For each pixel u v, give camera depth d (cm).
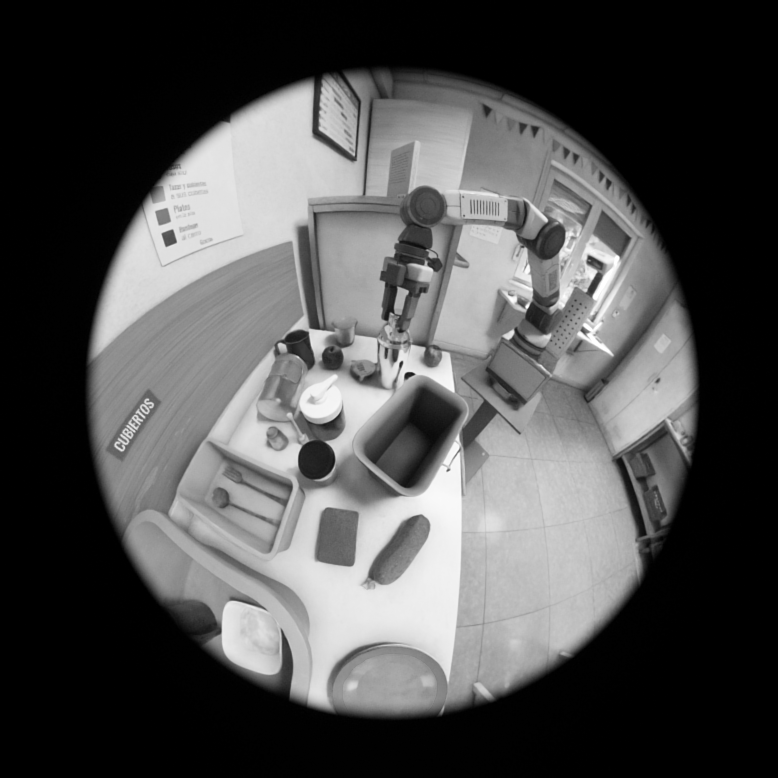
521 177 80.0
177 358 20.2
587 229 89.4
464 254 144.1
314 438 39.9
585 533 89.0
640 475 93.3
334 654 13.8
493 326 192.0
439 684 10.0
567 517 101.0
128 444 11.1
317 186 43.1
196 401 25.7
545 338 54.8
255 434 37.8
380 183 76.1
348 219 41.1
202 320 24.0
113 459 8.3
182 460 22.1
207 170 11.3
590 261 33.3
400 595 22.1
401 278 30.0
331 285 57.3
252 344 40.7
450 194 21.0
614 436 142.6
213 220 18.2
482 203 21.9
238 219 23.4
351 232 44.0
